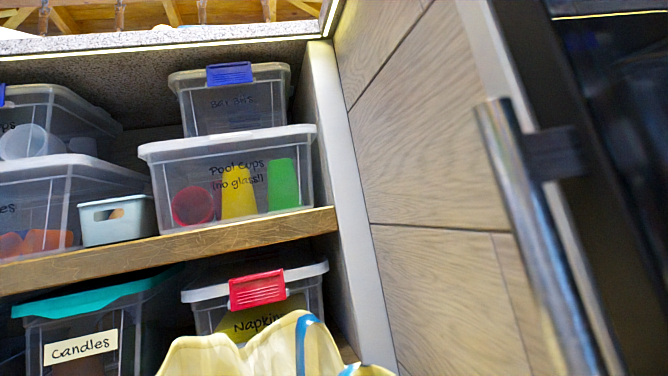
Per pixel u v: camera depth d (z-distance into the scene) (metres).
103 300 0.522
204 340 0.429
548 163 0.179
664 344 0.157
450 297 0.351
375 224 0.576
